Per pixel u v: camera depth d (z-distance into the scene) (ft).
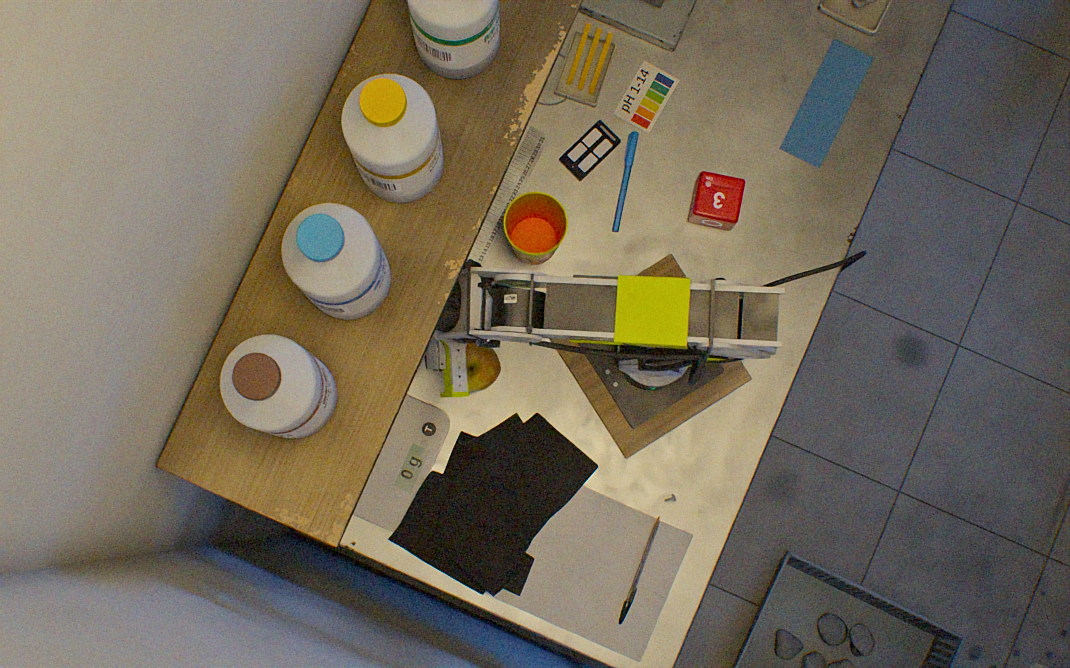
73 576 4.239
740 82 6.620
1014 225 9.382
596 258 6.530
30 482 3.728
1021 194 9.404
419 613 7.581
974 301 9.328
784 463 9.213
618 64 6.628
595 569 6.376
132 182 3.516
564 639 6.348
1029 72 9.492
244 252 4.863
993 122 9.455
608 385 6.383
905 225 9.381
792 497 9.190
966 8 9.538
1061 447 9.228
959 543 9.161
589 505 6.406
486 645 7.470
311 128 5.036
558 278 5.086
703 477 6.425
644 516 6.402
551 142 6.588
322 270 4.296
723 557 9.149
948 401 9.258
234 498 4.879
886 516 9.178
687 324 4.997
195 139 3.846
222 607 4.890
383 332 4.941
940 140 9.442
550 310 5.083
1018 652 9.082
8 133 2.741
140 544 5.195
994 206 9.395
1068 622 9.109
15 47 2.620
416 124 4.369
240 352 4.314
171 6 3.274
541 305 5.110
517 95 5.031
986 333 9.306
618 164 6.577
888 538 9.163
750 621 9.106
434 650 6.294
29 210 2.989
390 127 4.314
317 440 4.900
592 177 6.570
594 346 6.401
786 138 6.586
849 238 6.543
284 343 4.336
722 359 5.400
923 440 9.231
